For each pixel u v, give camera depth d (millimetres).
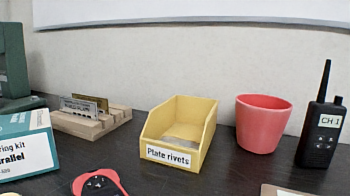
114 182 220
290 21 346
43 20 605
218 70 438
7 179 224
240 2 372
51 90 695
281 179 262
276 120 296
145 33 485
